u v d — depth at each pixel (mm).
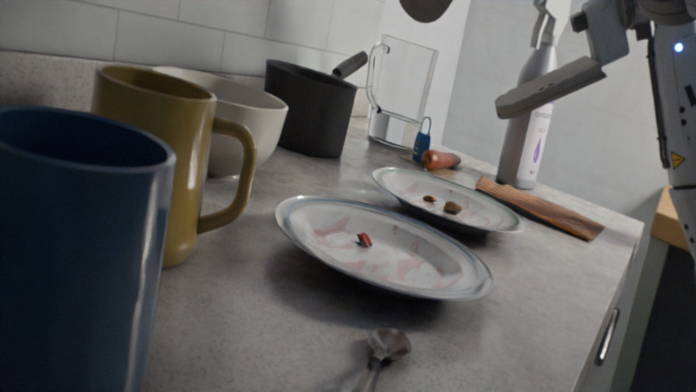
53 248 238
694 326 1650
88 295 248
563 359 490
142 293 269
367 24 1335
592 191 1749
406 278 526
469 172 1134
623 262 837
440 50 1763
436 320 487
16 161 232
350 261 525
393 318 468
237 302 421
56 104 718
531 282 644
